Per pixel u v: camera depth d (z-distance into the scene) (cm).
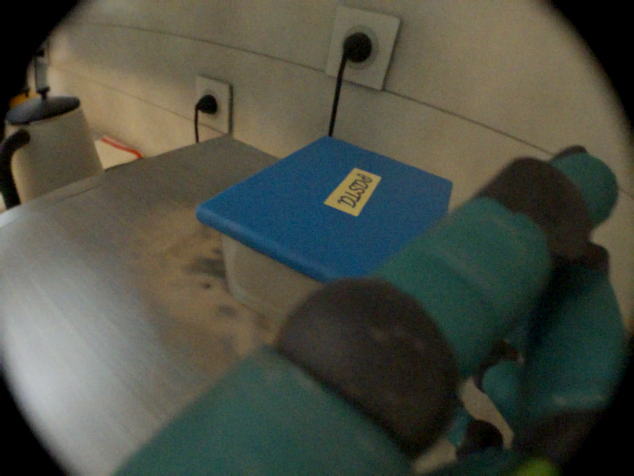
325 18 35.5
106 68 64.8
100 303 16.3
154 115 62.8
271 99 45.4
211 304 17.7
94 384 12.8
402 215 16.8
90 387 12.7
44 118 33.8
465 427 8.9
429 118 35.0
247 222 13.7
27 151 34.5
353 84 37.8
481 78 30.0
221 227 13.7
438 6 28.7
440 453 13.4
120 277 18.0
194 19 45.5
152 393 13.2
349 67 36.2
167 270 19.1
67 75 77.4
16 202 32.3
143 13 50.6
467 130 33.3
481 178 35.0
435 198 19.4
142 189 25.8
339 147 23.4
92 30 61.4
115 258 19.1
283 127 46.7
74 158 39.4
